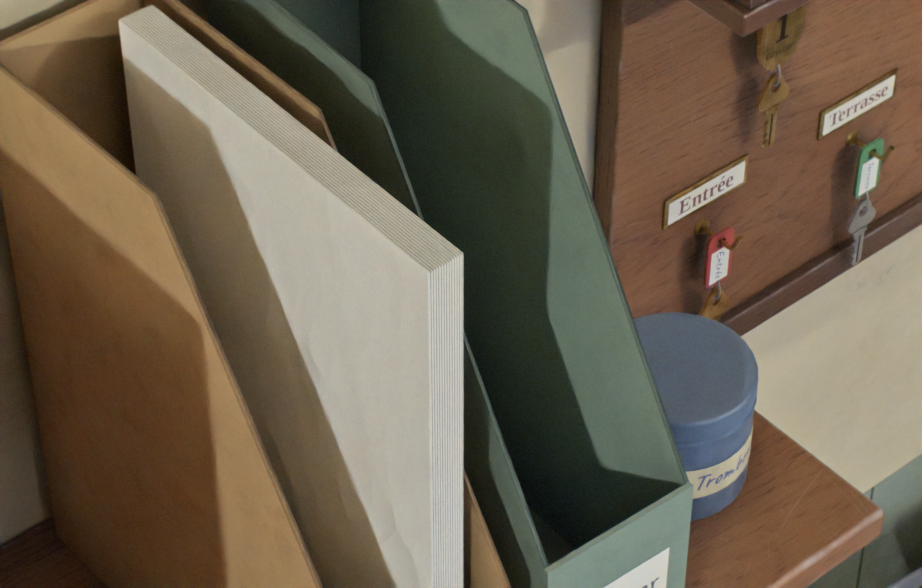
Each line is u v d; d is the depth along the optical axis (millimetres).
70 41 1071
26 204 1078
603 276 1100
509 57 1087
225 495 1050
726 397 1216
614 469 1166
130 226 1002
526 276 1157
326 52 1044
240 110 1013
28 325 1143
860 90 1518
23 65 1060
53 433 1182
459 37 1115
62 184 1037
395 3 1149
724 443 1221
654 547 1127
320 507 1116
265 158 1006
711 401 1214
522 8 1065
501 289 1182
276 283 1050
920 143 1605
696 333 1250
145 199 978
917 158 1613
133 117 1091
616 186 1402
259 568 1057
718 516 1254
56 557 1234
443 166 1178
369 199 972
